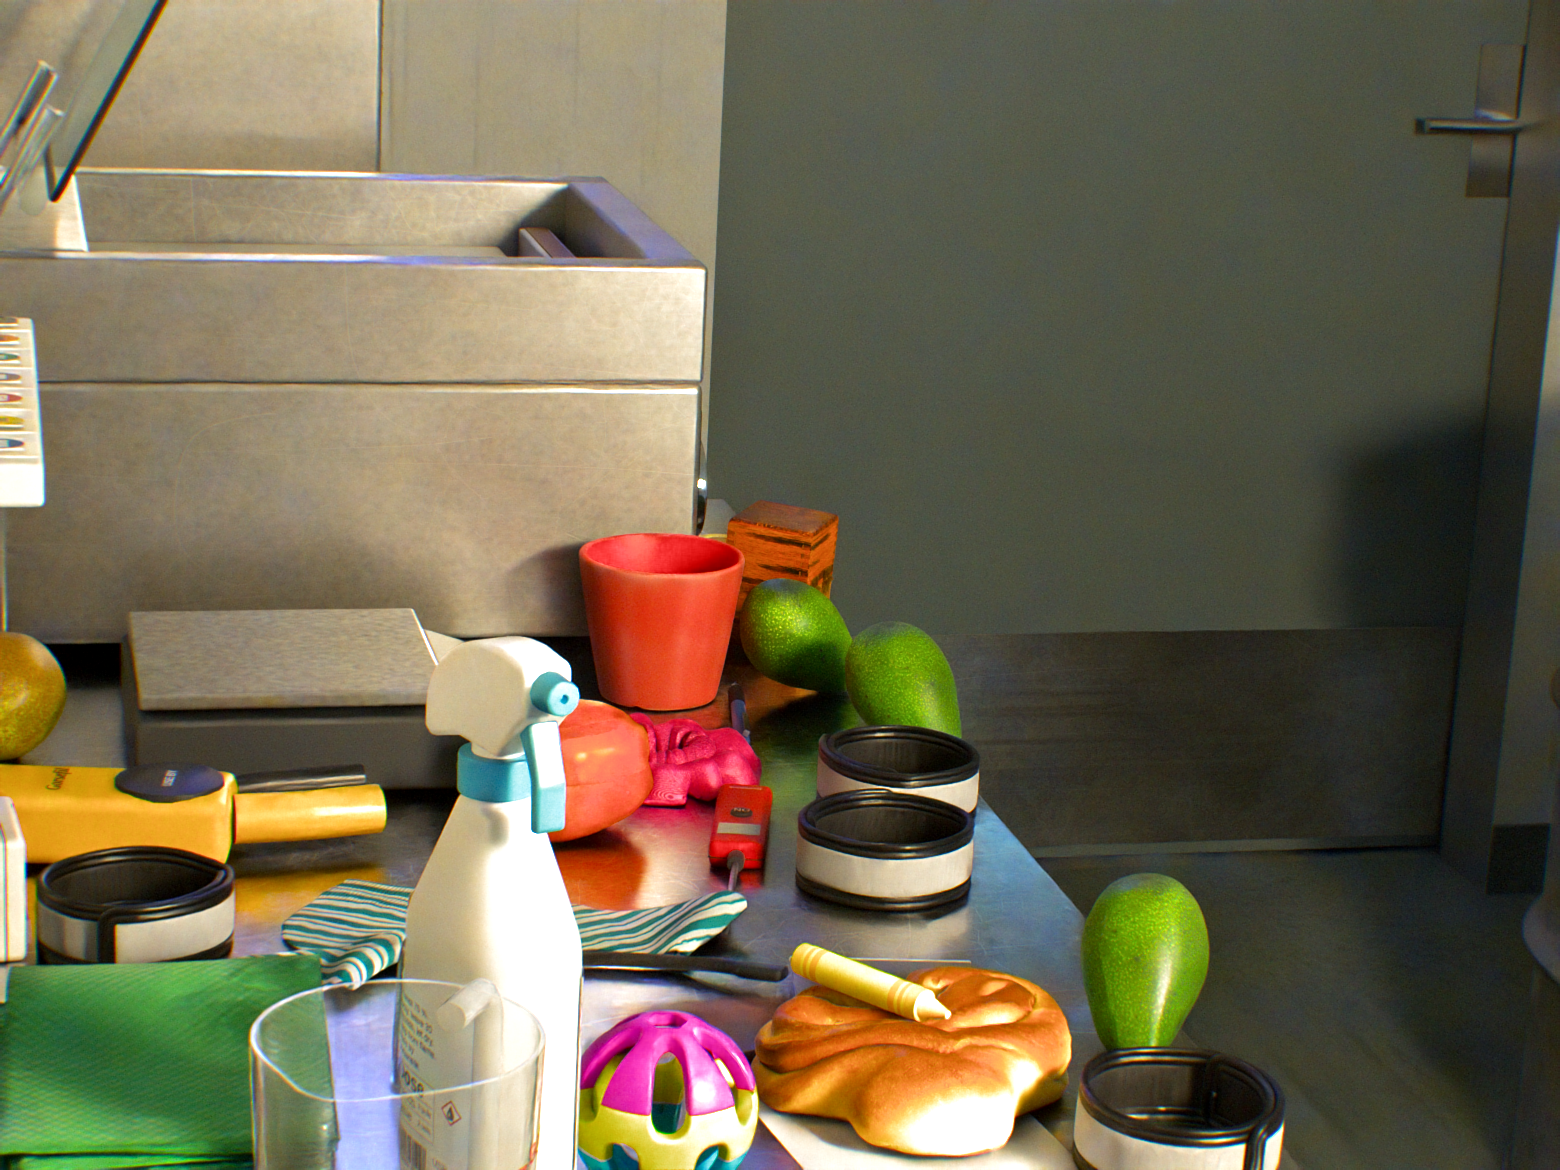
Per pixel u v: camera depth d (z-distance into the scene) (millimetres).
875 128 4220
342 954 1718
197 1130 1490
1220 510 4472
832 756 1976
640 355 2225
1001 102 4249
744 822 1922
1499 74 4391
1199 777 4572
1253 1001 4120
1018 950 1793
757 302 4247
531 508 2237
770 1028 1595
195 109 2616
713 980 1729
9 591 2172
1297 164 4363
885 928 1814
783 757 2094
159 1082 1537
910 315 4298
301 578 2214
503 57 3929
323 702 1960
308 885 1832
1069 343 4359
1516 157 4415
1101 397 4389
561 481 2237
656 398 2236
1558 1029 3492
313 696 1957
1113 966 1649
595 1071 1455
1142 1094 1577
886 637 2094
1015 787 4513
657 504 2256
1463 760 4600
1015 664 4463
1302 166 4366
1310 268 4407
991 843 1958
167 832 1829
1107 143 4296
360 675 1993
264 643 2047
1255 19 4296
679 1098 1508
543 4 3923
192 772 1866
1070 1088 1618
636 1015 1474
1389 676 4597
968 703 4463
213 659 2009
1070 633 4470
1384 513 4529
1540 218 4350
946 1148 1518
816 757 2098
